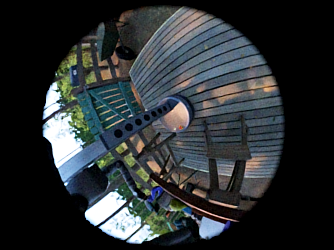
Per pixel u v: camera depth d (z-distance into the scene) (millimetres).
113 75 963
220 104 527
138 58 790
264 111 237
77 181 104
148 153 877
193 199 151
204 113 683
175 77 689
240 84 321
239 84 327
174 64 590
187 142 1060
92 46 472
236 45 162
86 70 674
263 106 233
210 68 421
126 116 1083
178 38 381
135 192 330
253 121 347
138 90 1193
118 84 1003
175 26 294
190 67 521
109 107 878
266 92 173
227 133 589
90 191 125
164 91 866
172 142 1314
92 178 166
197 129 837
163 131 1323
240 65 241
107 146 273
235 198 68
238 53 194
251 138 399
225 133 606
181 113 634
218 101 528
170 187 231
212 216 101
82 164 170
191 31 277
